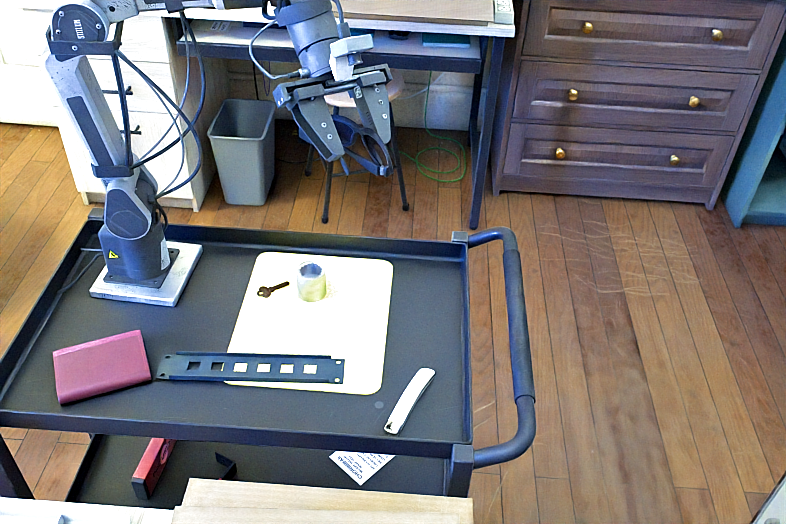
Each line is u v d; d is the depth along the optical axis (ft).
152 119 7.536
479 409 6.423
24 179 8.734
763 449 6.213
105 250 3.593
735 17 7.237
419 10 6.096
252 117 8.570
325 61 2.790
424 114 9.479
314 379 3.265
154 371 3.313
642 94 7.834
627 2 7.200
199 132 8.223
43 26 6.938
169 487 4.104
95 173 3.267
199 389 3.246
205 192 8.617
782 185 8.750
